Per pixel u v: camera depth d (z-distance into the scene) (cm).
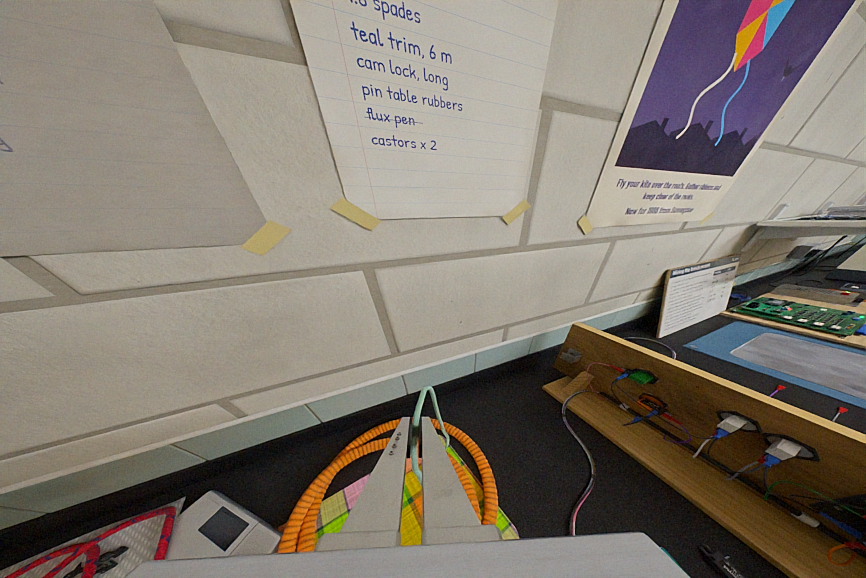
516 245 32.1
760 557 23.6
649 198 37.4
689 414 31.2
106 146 13.7
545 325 48.9
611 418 38.8
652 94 26.4
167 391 24.2
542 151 25.4
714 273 66.8
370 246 23.8
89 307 17.8
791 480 24.7
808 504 24.2
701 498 27.7
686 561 23.5
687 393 30.5
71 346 18.7
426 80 17.7
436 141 20.4
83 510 27.2
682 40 24.1
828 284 100.2
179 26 12.5
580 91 23.1
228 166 16.2
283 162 17.3
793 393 43.7
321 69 15.3
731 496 27.8
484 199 25.6
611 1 19.7
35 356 18.2
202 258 18.7
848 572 21.8
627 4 20.3
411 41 16.2
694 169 37.7
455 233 27.0
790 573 22.0
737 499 27.5
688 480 29.6
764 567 22.9
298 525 26.0
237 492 31.1
